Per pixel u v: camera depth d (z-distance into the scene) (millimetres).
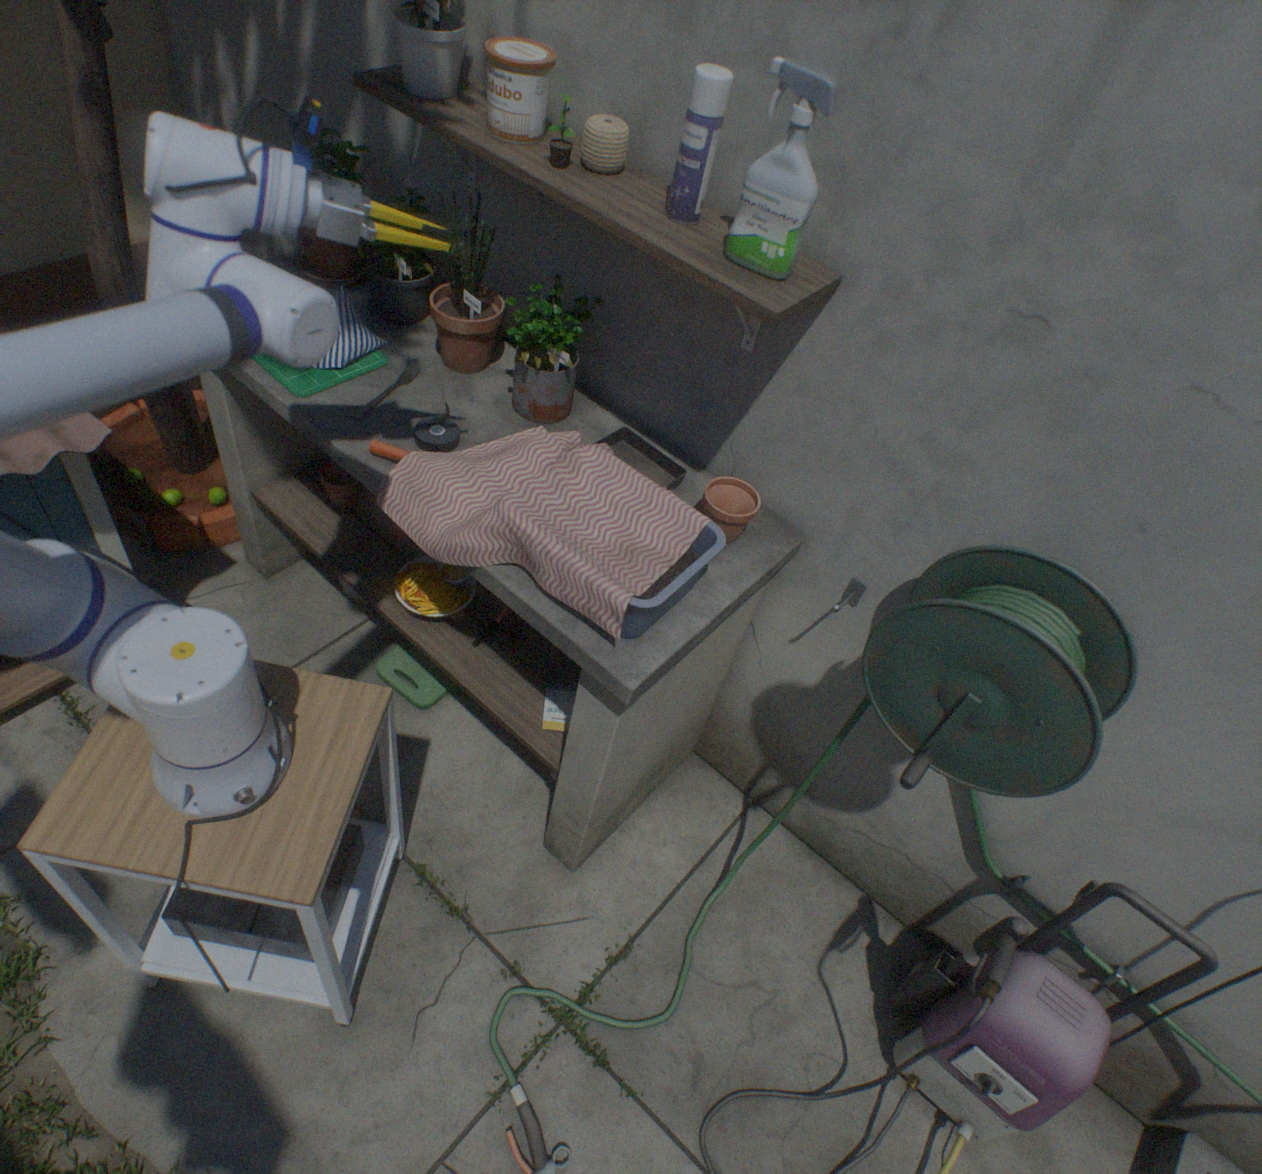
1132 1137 1787
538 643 1975
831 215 1255
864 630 1629
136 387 856
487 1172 1572
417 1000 1745
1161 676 1274
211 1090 1589
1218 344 1016
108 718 1322
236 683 1103
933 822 1771
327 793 1298
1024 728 1221
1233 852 1344
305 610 2348
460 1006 1750
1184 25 896
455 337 1688
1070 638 1244
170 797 1223
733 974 1878
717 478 1534
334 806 1286
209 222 994
